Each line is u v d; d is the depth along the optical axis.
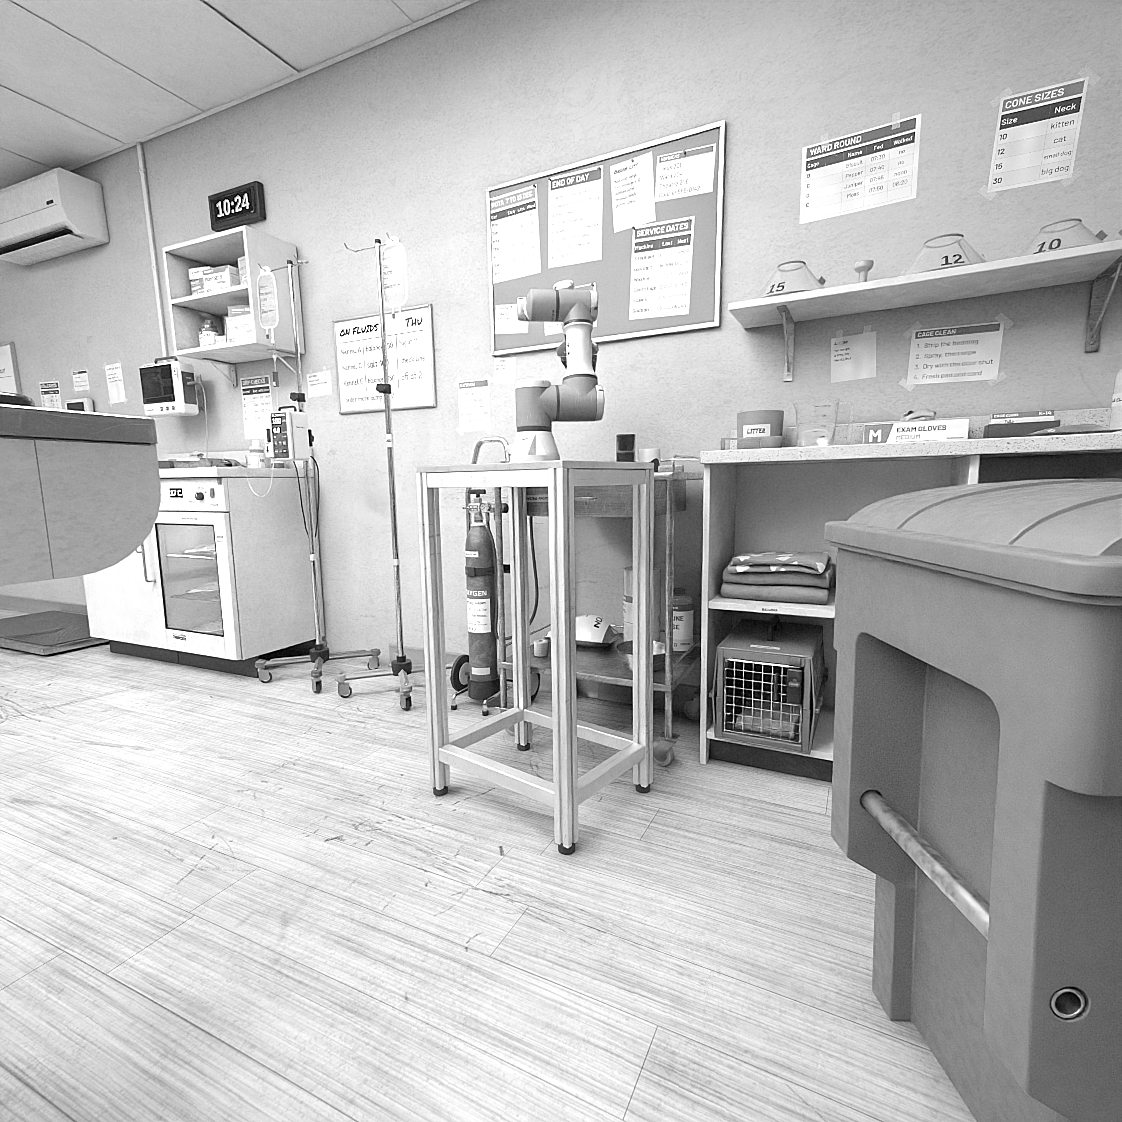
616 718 2.173
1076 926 0.569
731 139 1.934
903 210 1.759
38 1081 0.913
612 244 2.130
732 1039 0.941
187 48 2.509
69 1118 0.859
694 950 1.111
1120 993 0.577
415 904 1.241
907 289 1.618
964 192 1.695
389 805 1.617
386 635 2.854
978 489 0.797
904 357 1.798
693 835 1.459
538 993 1.025
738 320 1.878
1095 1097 0.591
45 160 3.358
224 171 2.933
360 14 2.328
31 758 1.967
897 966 0.960
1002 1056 0.620
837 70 1.791
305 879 1.328
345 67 2.550
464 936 1.152
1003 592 0.594
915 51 1.708
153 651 3.029
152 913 1.242
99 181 3.350
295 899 1.266
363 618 2.907
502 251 2.322
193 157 3.012
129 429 0.699
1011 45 1.622
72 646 3.213
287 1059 0.925
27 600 4.276
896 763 0.917
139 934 1.187
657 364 2.123
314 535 2.626
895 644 0.784
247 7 2.307
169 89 2.759
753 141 1.907
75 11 2.338
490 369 2.424
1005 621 0.592
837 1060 0.909
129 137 3.129
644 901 1.237
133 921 1.222
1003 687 0.597
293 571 2.843
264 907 1.246
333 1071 0.904
